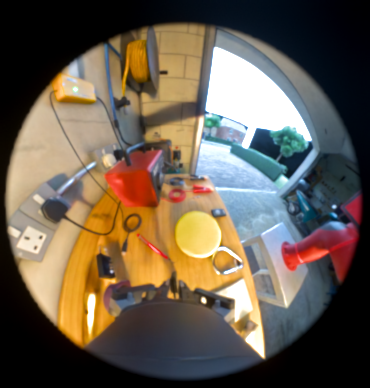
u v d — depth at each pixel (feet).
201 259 0.586
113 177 0.510
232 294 0.347
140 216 0.822
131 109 0.906
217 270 0.493
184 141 2.336
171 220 0.840
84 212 0.481
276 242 0.928
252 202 4.944
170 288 0.279
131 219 0.793
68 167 0.276
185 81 0.840
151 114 1.509
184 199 1.058
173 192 1.151
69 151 0.246
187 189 1.222
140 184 0.616
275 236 1.019
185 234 0.659
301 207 2.858
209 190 1.165
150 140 1.253
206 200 1.087
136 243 0.628
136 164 0.596
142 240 0.634
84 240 0.384
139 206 0.859
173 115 1.628
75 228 0.356
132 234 0.680
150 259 0.552
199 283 0.446
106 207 0.742
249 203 4.834
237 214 4.089
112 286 0.247
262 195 5.818
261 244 1.021
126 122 0.930
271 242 0.946
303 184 2.567
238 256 0.564
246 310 0.221
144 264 0.515
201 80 0.769
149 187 0.656
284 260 0.638
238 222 3.716
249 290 0.348
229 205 4.543
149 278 0.444
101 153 0.557
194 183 1.351
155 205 0.871
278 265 0.633
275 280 0.526
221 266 0.537
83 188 0.469
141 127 1.560
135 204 0.822
